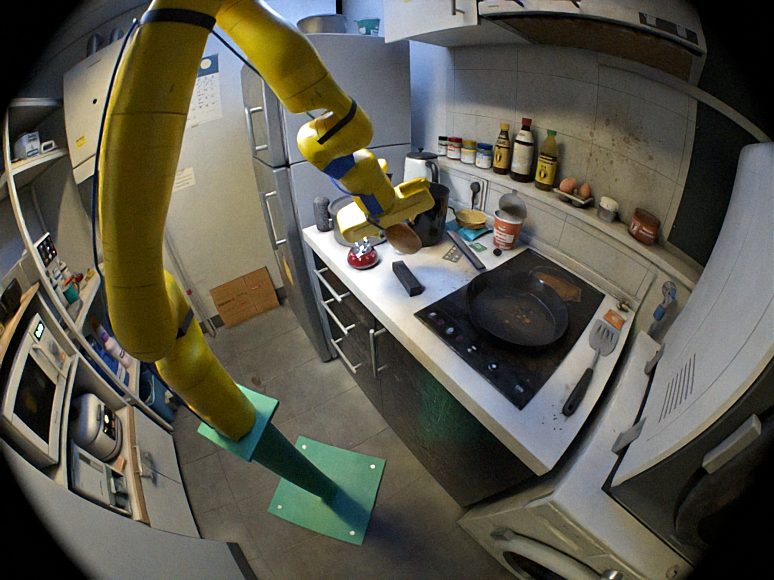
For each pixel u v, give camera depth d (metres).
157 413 0.996
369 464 1.036
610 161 0.545
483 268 0.634
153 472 0.633
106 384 0.639
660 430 0.191
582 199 0.636
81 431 0.389
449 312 0.578
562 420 0.359
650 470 0.161
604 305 0.571
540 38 0.453
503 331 0.520
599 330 0.507
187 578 0.238
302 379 1.420
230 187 1.334
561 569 0.227
